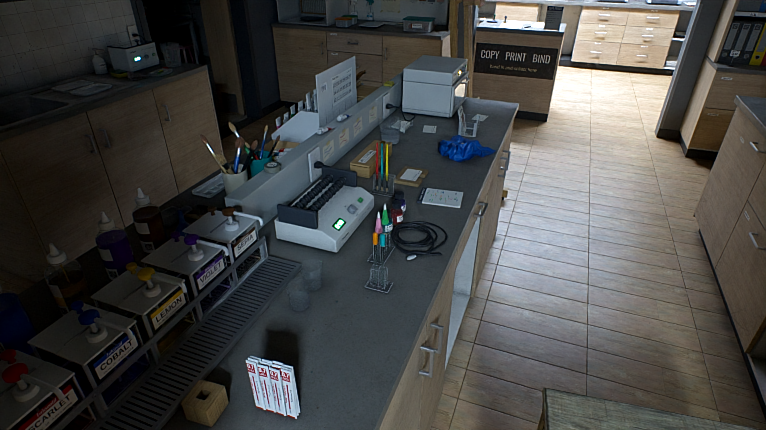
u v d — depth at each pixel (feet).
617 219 10.614
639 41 21.136
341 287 3.975
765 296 6.459
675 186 12.028
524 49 15.143
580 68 22.675
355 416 2.912
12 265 8.610
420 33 14.231
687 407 6.386
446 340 5.585
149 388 3.028
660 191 11.794
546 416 3.931
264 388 2.808
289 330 3.541
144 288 3.175
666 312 7.996
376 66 15.103
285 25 15.509
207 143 5.018
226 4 14.601
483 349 7.261
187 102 10.412
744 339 6.798
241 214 3.779
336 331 3.534
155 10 25.864
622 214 10.804
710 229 8.966
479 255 7.398
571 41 23.511
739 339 7.376
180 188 10.716
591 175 12.555
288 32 15.645
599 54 21.965
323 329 3.552
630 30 21.057
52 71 9.284
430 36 13.977
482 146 6.644
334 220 4.493
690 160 13.429
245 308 3.680
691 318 7.874
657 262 9.222
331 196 4.704
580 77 21.233
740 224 7.704
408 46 14.411
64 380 2.571
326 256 4.357
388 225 4.587
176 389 3.023
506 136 7.815
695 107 13.364
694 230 10.232
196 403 2.805
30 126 7.345
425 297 3.871
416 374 4.112
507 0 22.191
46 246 8.009
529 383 6.715
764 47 12.078
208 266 3.545
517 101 16.027
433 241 4.518
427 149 6.541
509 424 6.150
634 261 9.248
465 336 7.494
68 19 9.382
